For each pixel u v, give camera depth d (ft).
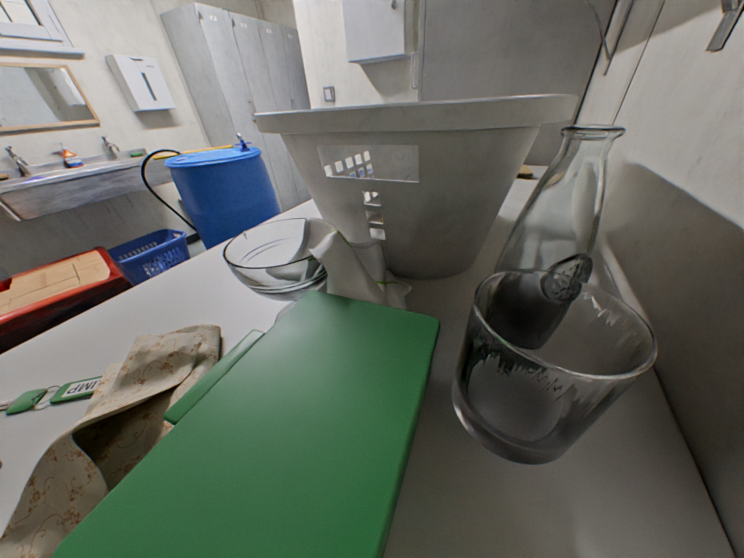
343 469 0.344
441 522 0.475
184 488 0.335
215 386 0.460
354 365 0.481
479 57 2.540
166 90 6.729
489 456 0.558
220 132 7.899
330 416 0.404
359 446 0.366
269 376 0.471
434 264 1.028
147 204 7.259
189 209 4.505
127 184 5.855
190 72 7.125
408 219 0.889
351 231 1.058
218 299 1.087
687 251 0.702
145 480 0.344
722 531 0.439
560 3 2.121
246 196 4.517
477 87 2.680
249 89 7.693
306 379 0.462
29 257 5.537
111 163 6.157
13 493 0.543
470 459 0.556
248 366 0.492
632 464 0.530
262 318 0.972
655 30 1.215
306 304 0.638
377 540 0.285
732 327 0.528
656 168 0.947
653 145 1.004
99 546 0.291
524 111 0.557
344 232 1.086
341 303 0.634
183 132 7.653
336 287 0.668
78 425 0.489
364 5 4.153
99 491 0.472
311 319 0.592
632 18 1.574
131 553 0.285
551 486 0.509
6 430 0.660
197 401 0.441
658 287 0.785
